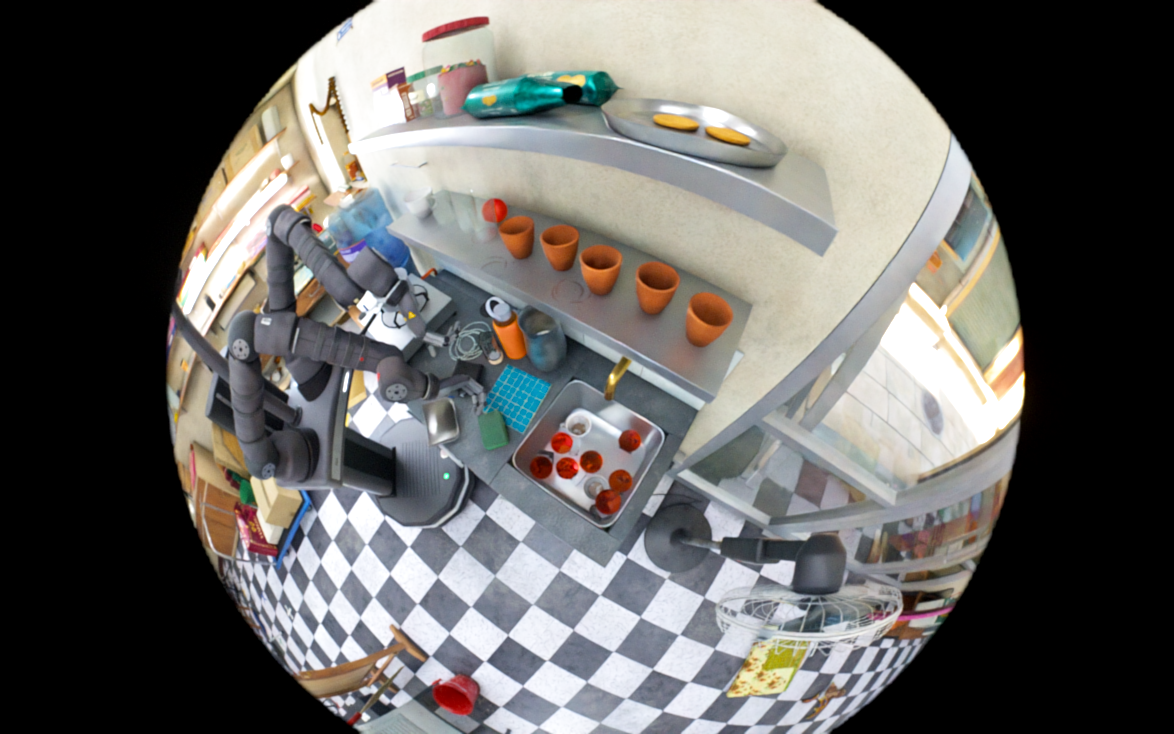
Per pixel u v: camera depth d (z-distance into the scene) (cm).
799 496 140.7
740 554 63.6
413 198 56.7
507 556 129.6
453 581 120.2
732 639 102.8
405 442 132.5
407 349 83.0
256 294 115.2
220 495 75.2
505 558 129.0
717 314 38.0
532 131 20.0
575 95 22.3
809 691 66.9
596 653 103.8
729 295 45.1
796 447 65.4
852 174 19.4
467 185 60.5
